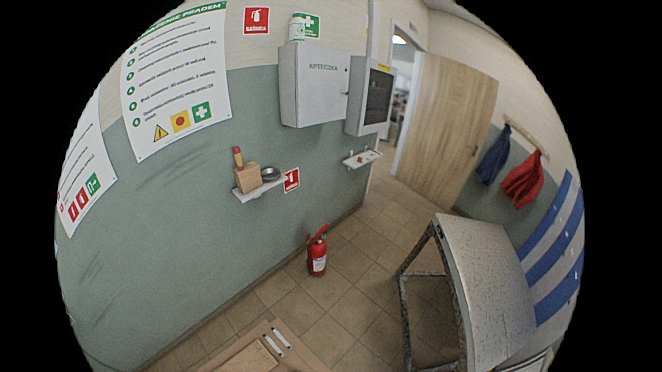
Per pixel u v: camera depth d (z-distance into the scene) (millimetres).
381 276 1493
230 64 396
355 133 1052
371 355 1050
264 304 1298
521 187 1068
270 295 1353
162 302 715
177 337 924
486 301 522
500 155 1164
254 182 739
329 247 1693
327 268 1541
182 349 931
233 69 420
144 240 514
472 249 721
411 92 1624
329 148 1117
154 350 744
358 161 1292
